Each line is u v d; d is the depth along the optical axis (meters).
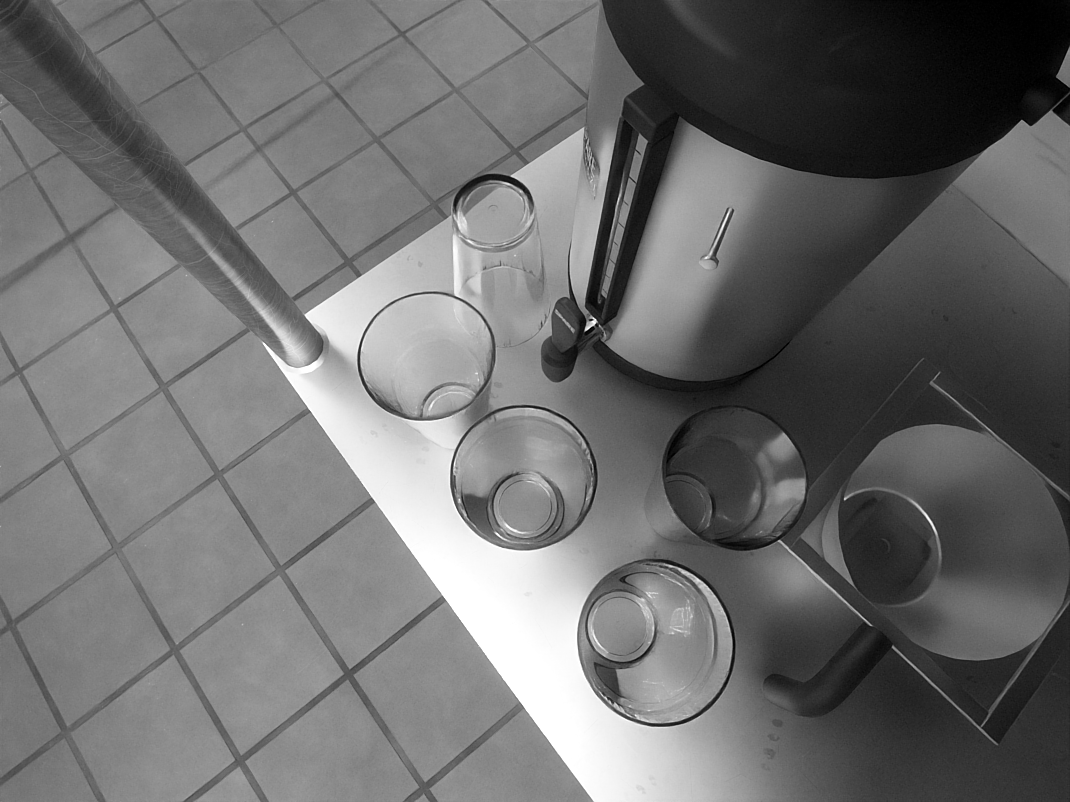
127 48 1.000
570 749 0.459
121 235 0.893
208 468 0.789
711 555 0.500
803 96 0.229
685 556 0.500
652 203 0.325
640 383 0.544
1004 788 0.447
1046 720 0.460
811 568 0.401
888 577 0.490
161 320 0.851
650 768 0.454
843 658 0.388
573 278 0.515
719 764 0.455
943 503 0.488
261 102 0.962
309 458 0.792
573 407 0.538
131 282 0.869
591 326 0.483
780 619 0.485
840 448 0.525
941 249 0.582
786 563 0.497
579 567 0.498
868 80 0.223
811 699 0.387
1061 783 0.447
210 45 0.998
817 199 0.270
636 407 0.537
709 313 0.390
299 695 0.709
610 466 0.522
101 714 0.703
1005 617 0.419
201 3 1.027
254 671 0.717
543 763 0.686
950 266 0.576
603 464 0.523
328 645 0.725
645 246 0.361
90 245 0.888
